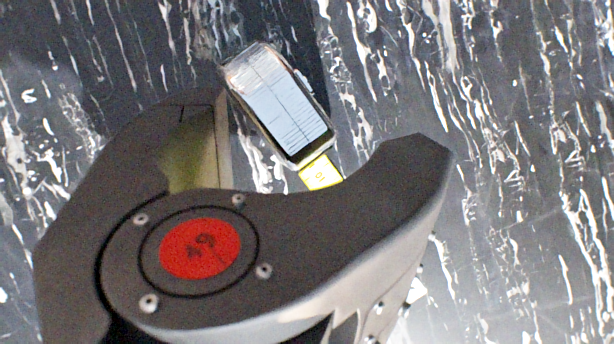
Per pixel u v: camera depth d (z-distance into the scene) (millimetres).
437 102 252
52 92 220
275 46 235
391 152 136
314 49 239
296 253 95
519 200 265
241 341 84
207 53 230
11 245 222
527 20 257
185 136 142
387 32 245
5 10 214
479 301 265
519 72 259
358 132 246
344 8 240
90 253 91
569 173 269
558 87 263
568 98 265
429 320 261
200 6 228
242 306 83
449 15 249
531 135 263
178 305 83
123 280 86
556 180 268
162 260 91
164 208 103
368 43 243
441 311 262
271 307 83
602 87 268
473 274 263
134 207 103
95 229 97
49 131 221
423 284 259
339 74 242
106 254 91
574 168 269
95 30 221
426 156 140
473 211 261
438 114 253
